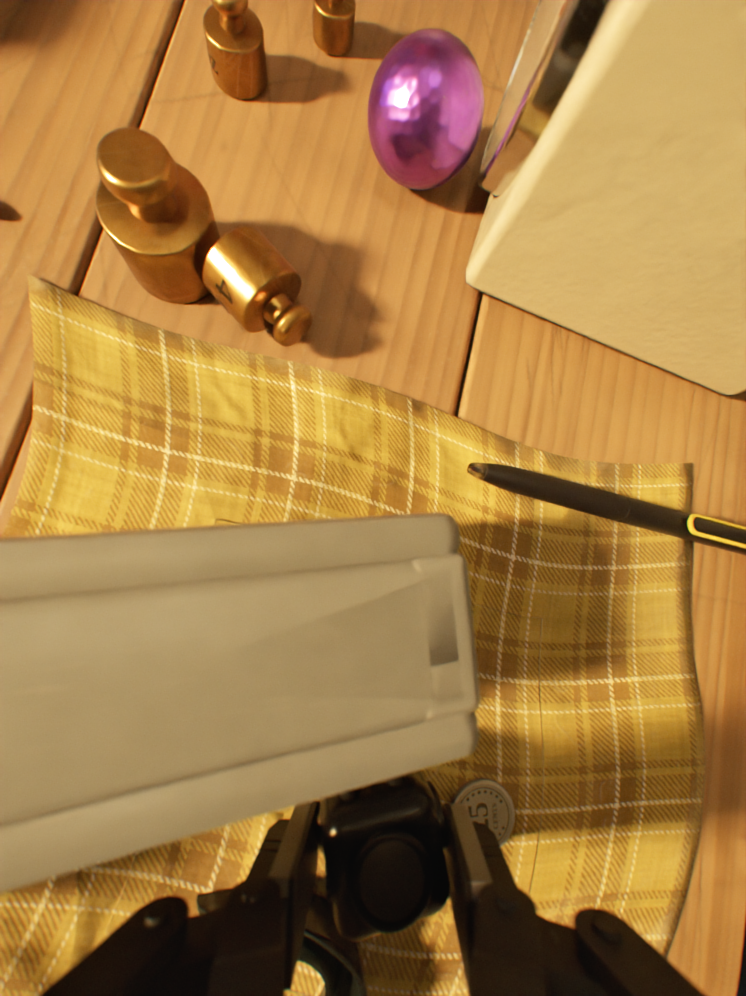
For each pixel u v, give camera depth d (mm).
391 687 92
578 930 85
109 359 146
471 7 192
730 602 176
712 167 103
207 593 82
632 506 160
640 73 91
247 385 153
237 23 150
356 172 173
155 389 147
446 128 143
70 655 74
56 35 159
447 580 99
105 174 114
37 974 123
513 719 155
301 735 84
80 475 140
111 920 128
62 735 72
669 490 176
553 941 89
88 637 75
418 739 92
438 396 167
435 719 95
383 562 96
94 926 127
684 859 157
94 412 143
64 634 74
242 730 81
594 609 164
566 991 81
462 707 96
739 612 176
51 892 126
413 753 91
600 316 159
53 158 154
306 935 121
